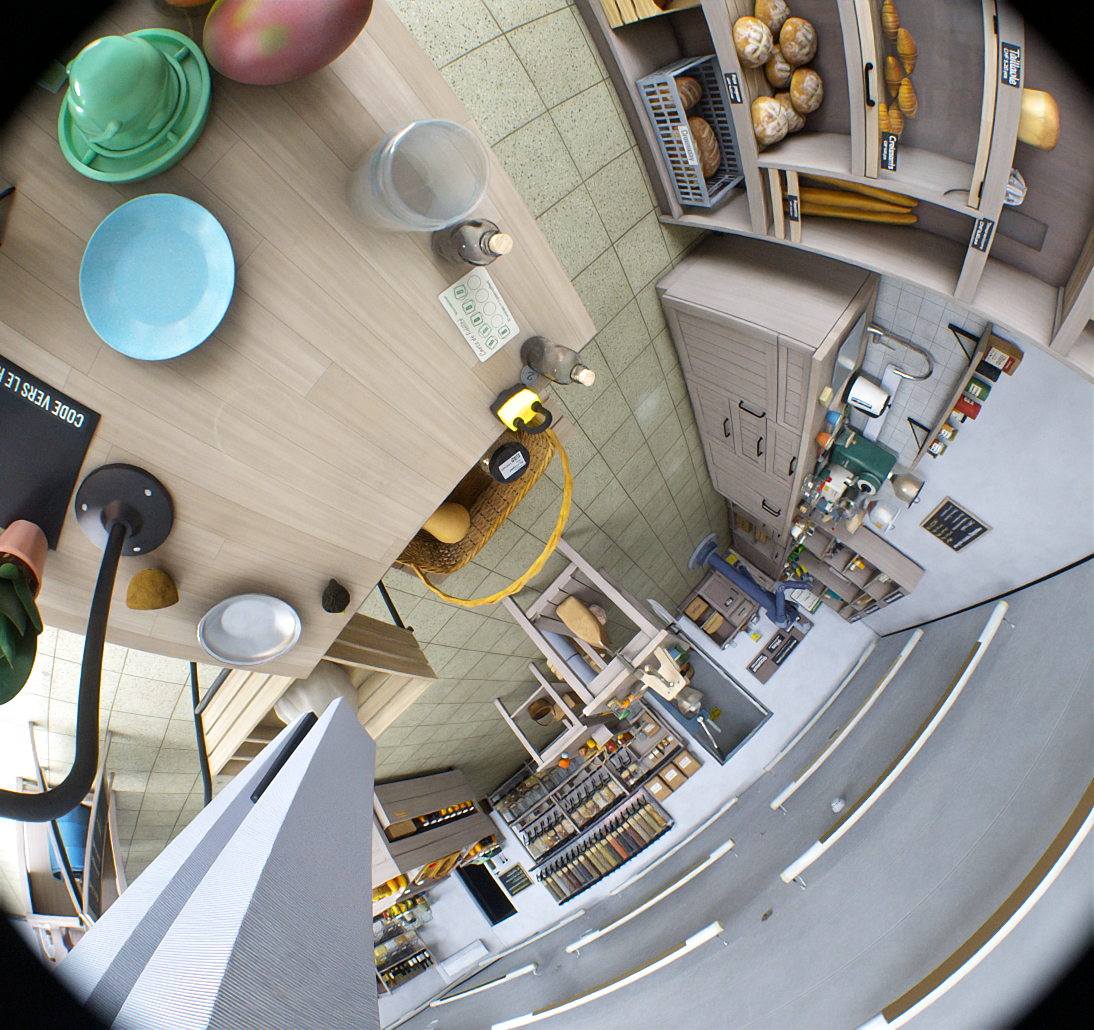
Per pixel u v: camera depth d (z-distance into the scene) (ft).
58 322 0.398
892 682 8.975
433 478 1.454
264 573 1.171
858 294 3.753
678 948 4.895
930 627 8.880
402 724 8.275
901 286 3.596
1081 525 2.938
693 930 6.043
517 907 15.399
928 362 3.836
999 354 2.742
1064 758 1.738
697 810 14.432
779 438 6.029
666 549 12.095
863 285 3.756
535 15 2.060
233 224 0.590
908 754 4.714
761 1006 2.492
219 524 0.973
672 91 2.678
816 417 4.814
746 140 2.680
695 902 7.481
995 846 1.883
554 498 6.999
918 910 2.136
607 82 2.943
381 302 0.959
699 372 6.342
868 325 4.379
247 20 0.206
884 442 6.225
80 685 0.364
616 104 3.195
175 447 0.773
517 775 17.837
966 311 3.012
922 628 9.506
